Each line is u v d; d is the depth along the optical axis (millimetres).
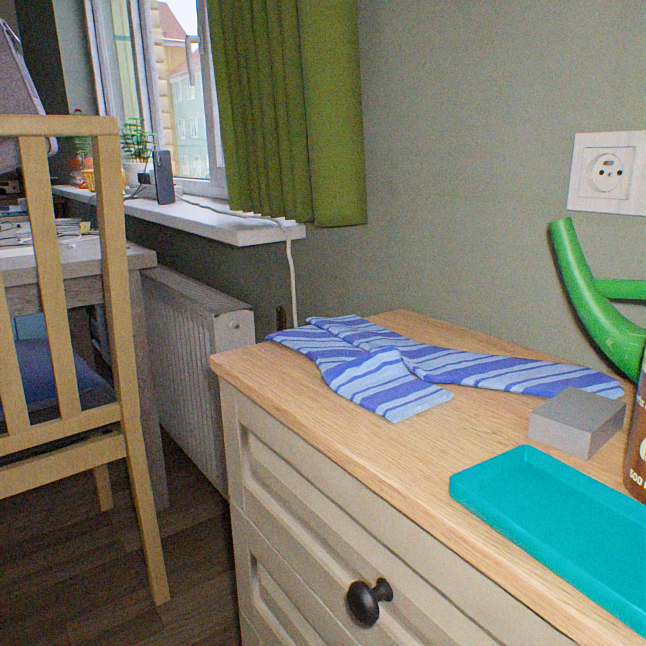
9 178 3355
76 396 1049
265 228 1019
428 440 460
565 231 493
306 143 892
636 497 372
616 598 279
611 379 551
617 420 458
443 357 614
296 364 629
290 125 872
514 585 320
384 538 439
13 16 3173
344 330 689
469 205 726
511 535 336
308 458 520
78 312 2015
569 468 389
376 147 854
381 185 862
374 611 424
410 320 780
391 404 507
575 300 497
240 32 942
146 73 2047
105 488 1530
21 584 1286
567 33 576
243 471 670
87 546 1406
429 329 739
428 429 477
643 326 570
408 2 745
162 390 1663
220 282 1466
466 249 745
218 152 1573
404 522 412
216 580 1286
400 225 844
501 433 468
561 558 306
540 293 663
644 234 551
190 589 1262
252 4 870
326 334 702
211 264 1493
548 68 600
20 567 1340
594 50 557
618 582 304
